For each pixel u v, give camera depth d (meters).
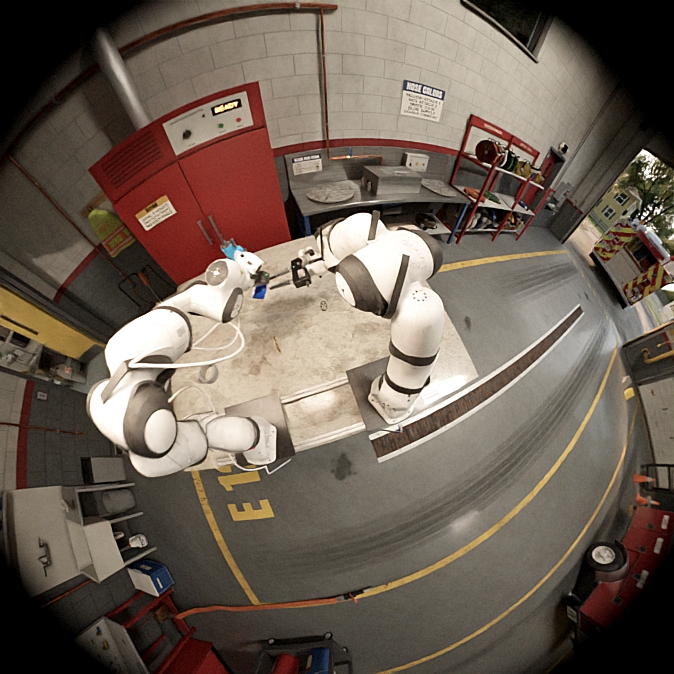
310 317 1.059
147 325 0.239
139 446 0.161
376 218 0.334
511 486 1.230
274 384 0.928
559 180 1.561
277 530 1.234
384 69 0.584
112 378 0.172
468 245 2.472
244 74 0.463
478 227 2.272
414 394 0.485
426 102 0.890
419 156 1.511
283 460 1.500
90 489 0.631
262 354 0.987
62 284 0.887
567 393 1.523
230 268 0.441
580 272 2.570
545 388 1.596
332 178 1.709
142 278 1.411
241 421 0.489
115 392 0.178
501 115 0.812
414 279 0.323
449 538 1.112
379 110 1.017
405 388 0.470
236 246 1.024
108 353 0.178
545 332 1.887
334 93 0.813
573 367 1.651
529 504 1.081
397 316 0.339
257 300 1.114
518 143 1.121
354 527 1.252
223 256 1.495
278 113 0.900
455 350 0.970
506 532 1.001
